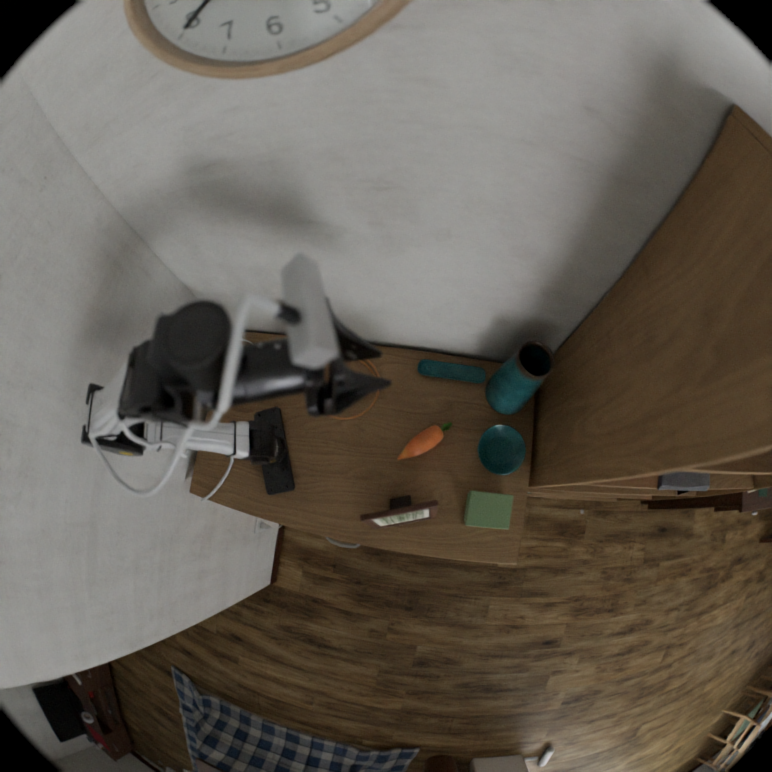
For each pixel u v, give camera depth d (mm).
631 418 322
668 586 1101
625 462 319
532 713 967
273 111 229
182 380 223
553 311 503
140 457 531
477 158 268
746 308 133
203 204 367
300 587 1296
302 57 141
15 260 171
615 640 1056
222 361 207
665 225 239
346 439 694
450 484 651
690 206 185
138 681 1024
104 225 334
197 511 746
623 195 245
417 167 296
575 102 167
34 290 227
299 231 426
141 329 500
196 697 976
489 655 1132
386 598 1266
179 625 599
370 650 1182
